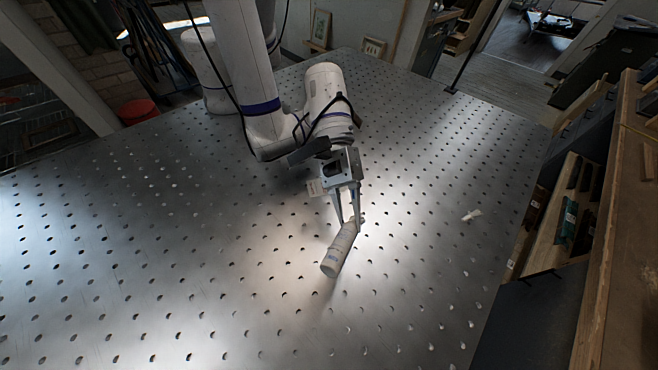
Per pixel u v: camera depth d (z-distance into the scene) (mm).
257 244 551
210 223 582
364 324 451
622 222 613
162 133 806
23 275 476
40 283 468
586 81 2373
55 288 464
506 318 735
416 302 482
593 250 586
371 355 419
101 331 421
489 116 987
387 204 649
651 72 1216
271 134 512
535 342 569
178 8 4690
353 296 485
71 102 1065
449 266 538
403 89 1110
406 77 1201
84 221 567
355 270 521
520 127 943
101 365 389
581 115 1648
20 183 634
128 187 644
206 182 670
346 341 431
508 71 3331
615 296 482
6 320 422
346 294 497
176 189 647
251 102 463
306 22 2590
